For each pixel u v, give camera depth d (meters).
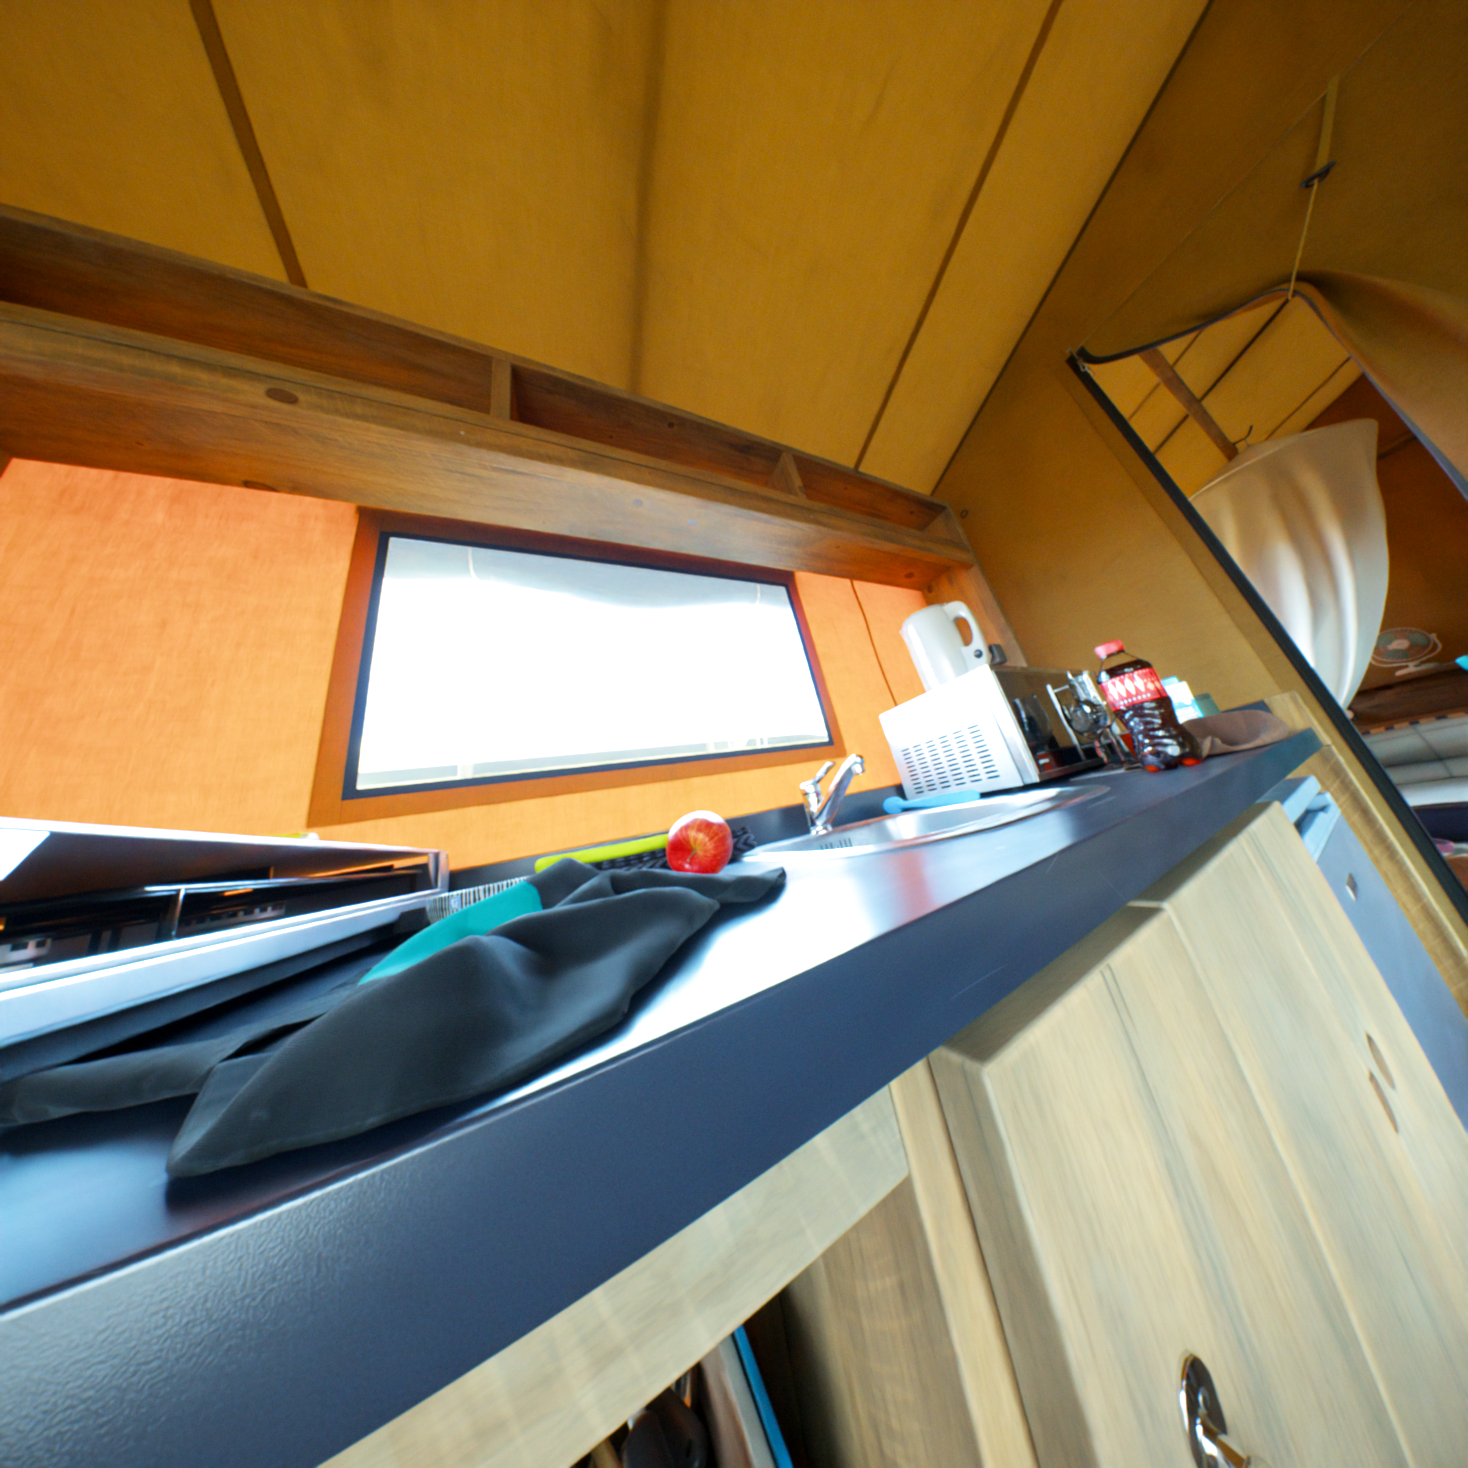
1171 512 0.913
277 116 0.541
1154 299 0.910
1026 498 1.213
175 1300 0.052
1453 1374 0.165
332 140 0.573
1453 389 0.564
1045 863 0.179
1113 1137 0.130
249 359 0.485
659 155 0.703
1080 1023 0.144
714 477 0.806
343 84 0.541
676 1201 0.081
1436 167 0.570
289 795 0.559
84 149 0.504
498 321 0.791
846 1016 0.112
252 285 0.531
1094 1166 0.123
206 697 0.559
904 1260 0.133
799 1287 0.212
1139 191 0.908
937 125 0.772
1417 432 0.627
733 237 0.815
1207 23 0.770
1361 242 0.653
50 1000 0.120
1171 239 0.866
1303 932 0.275
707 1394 0.243
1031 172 0.880
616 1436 0.239
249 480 0.603
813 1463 0.207
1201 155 0.803
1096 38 0.745
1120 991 0.161
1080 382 1.058
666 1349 0.088
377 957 0.315
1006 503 1.266
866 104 0.725
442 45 0.547
